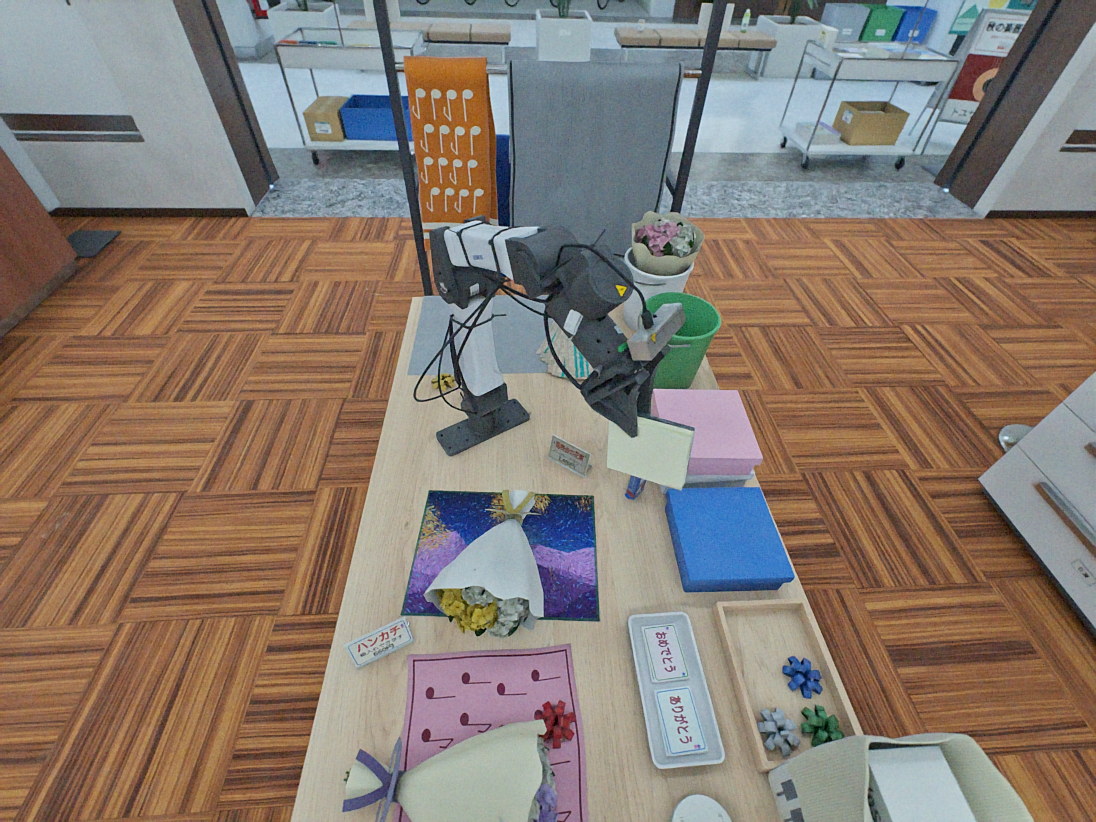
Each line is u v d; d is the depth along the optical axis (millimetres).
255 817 1177
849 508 1824
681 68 1209
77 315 2468
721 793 666
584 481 1009
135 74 2649
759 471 1928
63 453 1887
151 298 2584
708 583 821
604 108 1250
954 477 1937
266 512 1739
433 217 1426
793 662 765
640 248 1197
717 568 824
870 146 4074
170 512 1728
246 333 2411
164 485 1803
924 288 2878
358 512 1750
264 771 1238
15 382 2137
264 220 3201
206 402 2090
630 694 745
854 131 3995
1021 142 3273
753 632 809
